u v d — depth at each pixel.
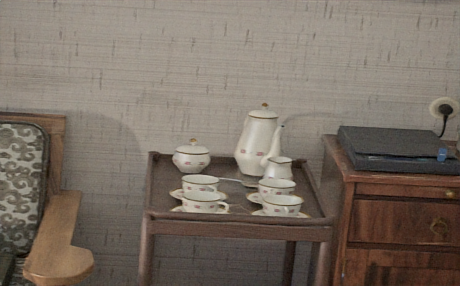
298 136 3.598
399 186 3.148
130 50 3.494
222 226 2.891
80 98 3.532
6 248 3.375
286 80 3.543
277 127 3.397
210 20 3.477
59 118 3.472
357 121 3.591
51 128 3.470
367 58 3.533
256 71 3.530
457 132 3.616
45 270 2.852
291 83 3.546
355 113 3.583
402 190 3.152
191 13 3.469
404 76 3.554
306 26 3.495
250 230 2.897
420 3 3.489
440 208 3.173
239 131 3.585
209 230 2.892
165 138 3.581
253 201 3.109
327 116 3.582
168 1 3.455
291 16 3.484
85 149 3.581
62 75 3.508
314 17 3.488
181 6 3.461
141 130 3.570
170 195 3.171
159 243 3.684
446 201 3.170
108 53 3.494
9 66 3.493
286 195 3.116
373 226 3.180
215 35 3.492
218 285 3.736
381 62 3.538
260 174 3.410
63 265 2.894
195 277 3.724
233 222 2.972
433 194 3.159
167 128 3.572
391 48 3.526
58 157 3.473
